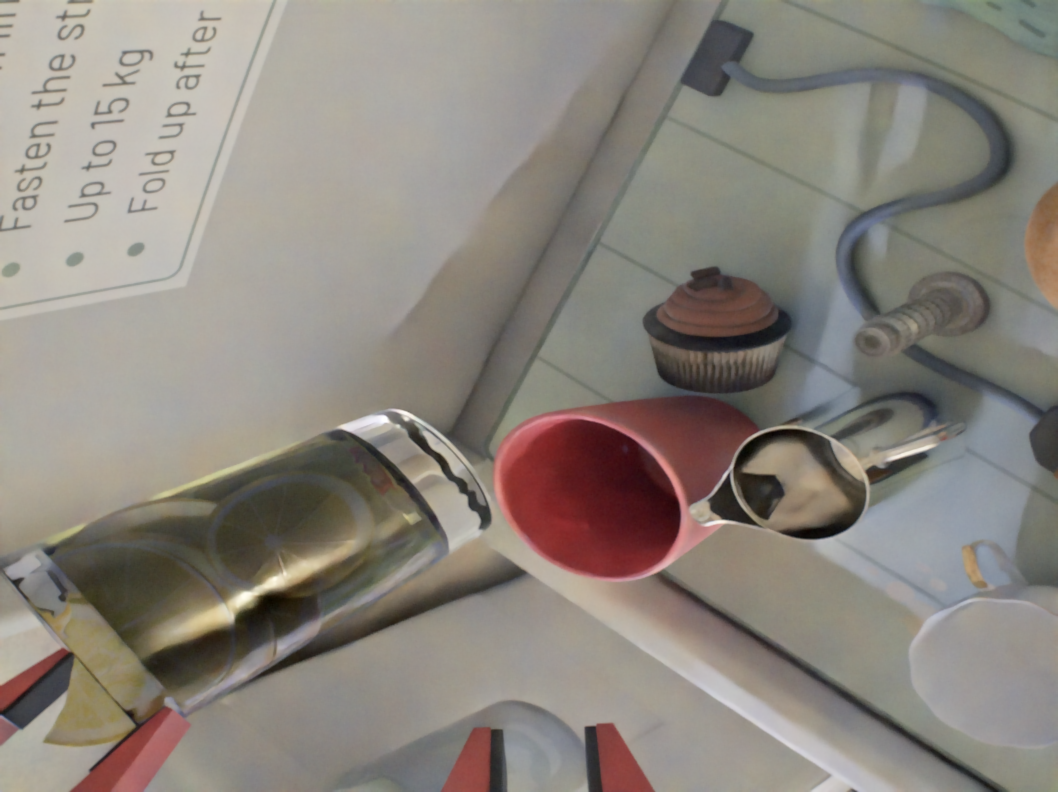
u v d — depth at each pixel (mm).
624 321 746
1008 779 680
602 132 779
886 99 613
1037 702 633
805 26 625
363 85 616
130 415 684
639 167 709
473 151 711
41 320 590
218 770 895
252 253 655
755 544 738
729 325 645
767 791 1015
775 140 656
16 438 636
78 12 478
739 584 752
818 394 686
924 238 625
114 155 546
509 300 852
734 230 687
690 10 723
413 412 876
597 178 797
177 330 660
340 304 736
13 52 472
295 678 996
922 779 690
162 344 660
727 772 1023
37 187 531
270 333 713
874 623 705
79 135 525
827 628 725
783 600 737
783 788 1023
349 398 813
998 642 652
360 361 791
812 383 686
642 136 769
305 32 566
